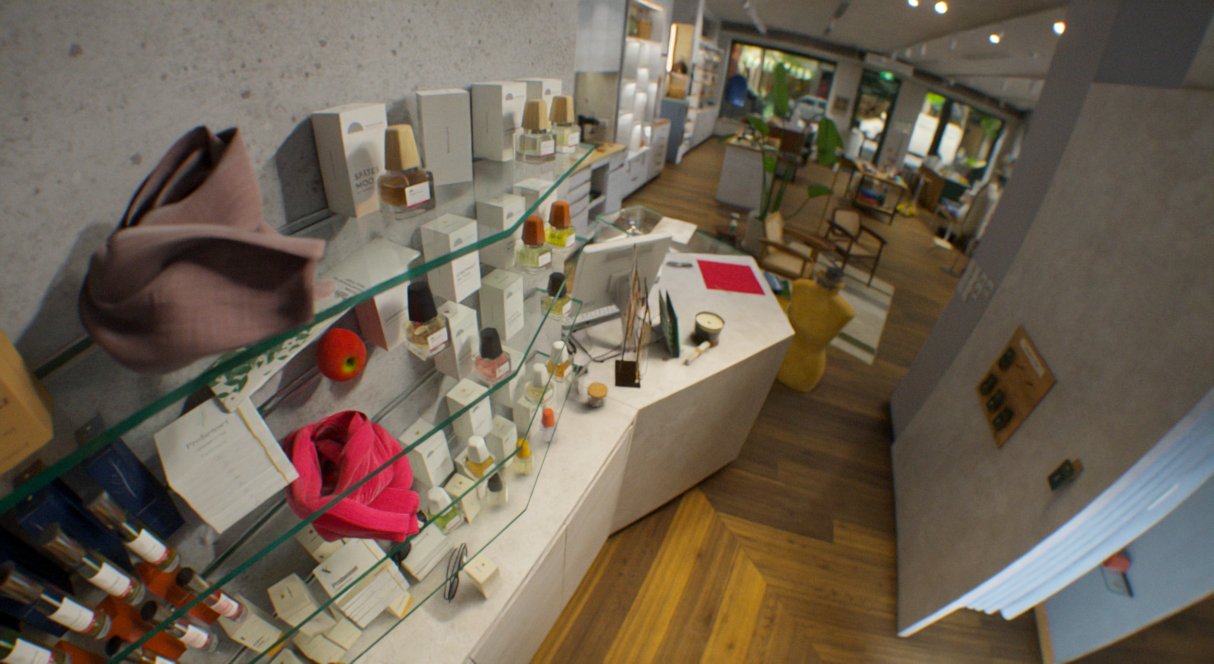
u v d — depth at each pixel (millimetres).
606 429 1232
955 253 5785
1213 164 456
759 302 1872
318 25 347
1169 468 598
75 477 247
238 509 338
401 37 448
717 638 1537
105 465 235
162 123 253
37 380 172
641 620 1600
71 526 205
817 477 2233
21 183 160
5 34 111
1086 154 1006
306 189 429
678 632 1560
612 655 1475
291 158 395
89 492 211
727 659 1462
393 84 474
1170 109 579
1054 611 1290
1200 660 866
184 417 325
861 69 8396
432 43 495
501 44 609
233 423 331
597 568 1785
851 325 3556
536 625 1205
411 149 414
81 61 167
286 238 234
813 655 1449
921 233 6304
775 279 3072
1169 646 1002
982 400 1539
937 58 5603
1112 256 861
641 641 1527
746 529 1970
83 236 221
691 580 1754
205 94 278
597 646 1503
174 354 188
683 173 6987
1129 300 768
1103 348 860
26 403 145
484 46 580
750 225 4401
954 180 7074
